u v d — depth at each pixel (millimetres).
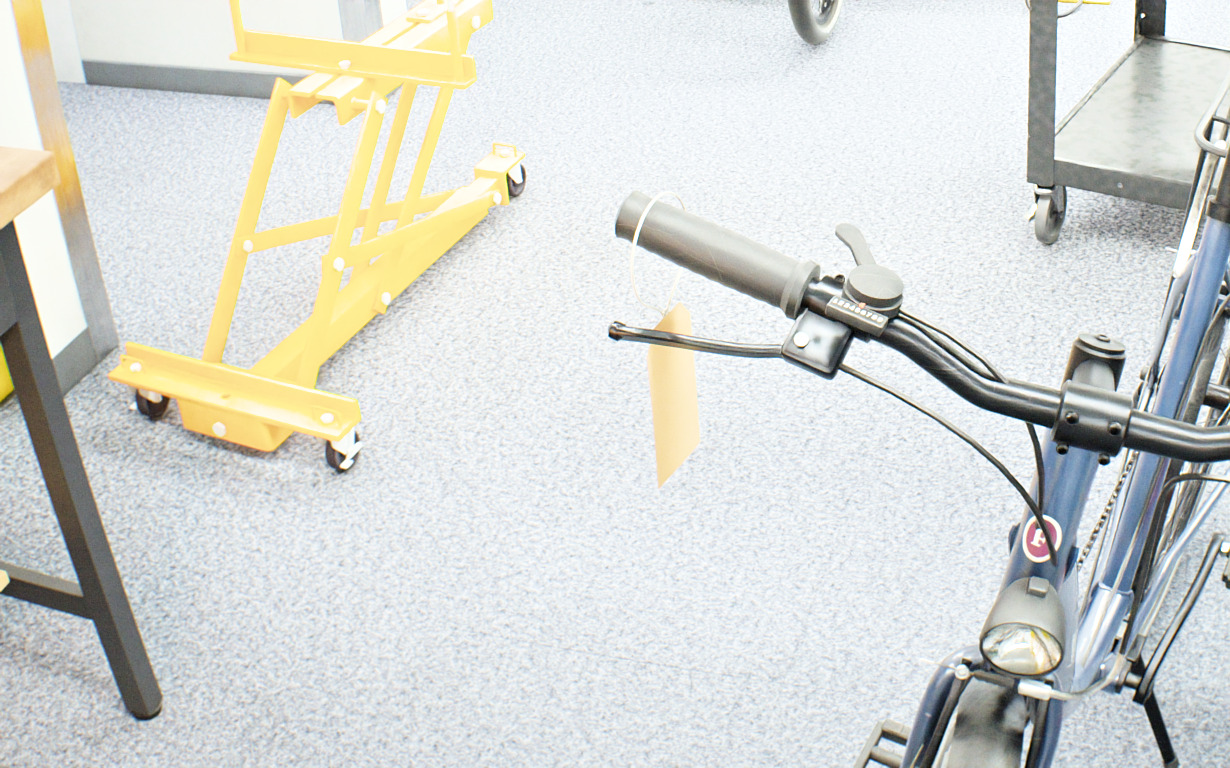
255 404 2442
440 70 2663
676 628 2126
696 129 3604
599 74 3905
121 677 1892
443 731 1936
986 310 2873
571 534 2315
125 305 2918
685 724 1957
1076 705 1454
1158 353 1905
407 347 2790
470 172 3429
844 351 976
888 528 2320
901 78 3836
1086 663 1521
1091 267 3000
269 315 2889
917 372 2697
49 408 1730
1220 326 1675
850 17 4209
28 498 2352
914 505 2368
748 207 3257
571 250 3108
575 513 2361
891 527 2322
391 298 2868
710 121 3641
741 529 2324
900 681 2024
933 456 2479
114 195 3350
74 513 1779
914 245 3098
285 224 3221
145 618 2109
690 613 2155
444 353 2772
